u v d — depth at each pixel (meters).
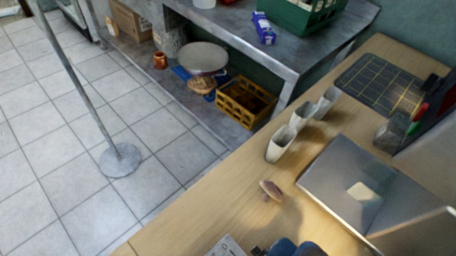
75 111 1.592
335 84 0.688
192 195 0.440
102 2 1.903
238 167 0.486
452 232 0.264
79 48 2.038
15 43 2.011
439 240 0.283
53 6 2.405
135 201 1.249
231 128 1.373
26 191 1.221
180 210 0.420
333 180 0.463
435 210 0.271
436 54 0.848
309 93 0.655
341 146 0.519
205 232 0.400
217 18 0.818
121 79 1.834
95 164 1.360
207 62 1.474
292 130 0.472
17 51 1.943
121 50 1.749
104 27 1.929
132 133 1.523
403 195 0.380
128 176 1.334
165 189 1.308
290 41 0.766
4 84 1.690
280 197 0.415
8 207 1.159
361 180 0.469
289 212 0.436
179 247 0.382
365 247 0.408
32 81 1.734
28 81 1.731
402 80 0.738
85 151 1.407
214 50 1.475
